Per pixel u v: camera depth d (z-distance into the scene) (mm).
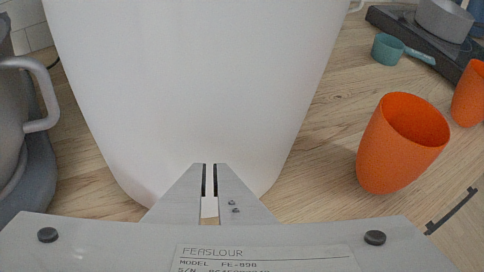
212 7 131
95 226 74
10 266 50
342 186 368
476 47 632
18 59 199
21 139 258
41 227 69
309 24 161
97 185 338
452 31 579
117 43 146
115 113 195
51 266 55
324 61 216
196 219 116
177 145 212
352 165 393
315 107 465
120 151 237
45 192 290
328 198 355
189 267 62
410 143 264
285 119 232
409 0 930
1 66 196
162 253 67
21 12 450
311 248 71
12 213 259
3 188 270
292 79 194
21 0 432
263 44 157
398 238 74
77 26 143
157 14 131
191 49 149
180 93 172
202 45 147
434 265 60
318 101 476
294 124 255
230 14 136
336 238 75
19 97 247
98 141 257
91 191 331
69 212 308
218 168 178
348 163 394
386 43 602
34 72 211
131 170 256
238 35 147
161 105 180
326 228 81
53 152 335
